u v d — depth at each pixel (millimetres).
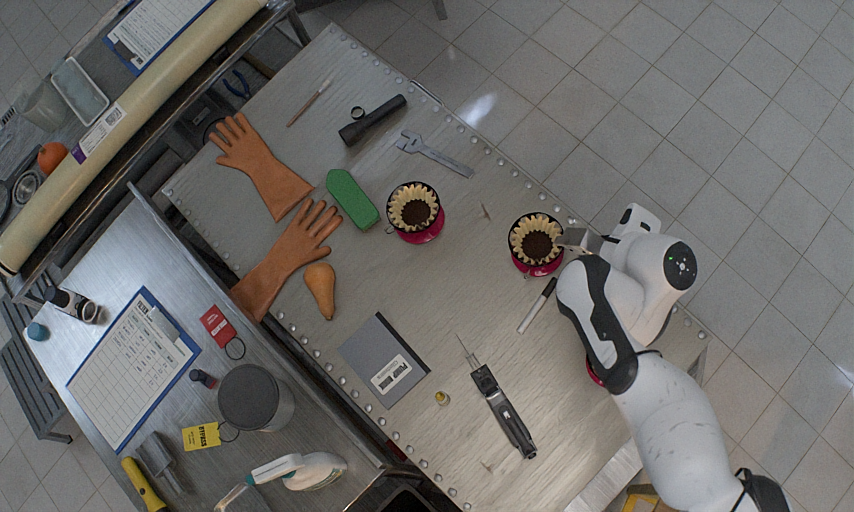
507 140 2496
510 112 2524
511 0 2659
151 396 1538
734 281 2226
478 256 1576
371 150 1693
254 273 1645
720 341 2183
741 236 2262
